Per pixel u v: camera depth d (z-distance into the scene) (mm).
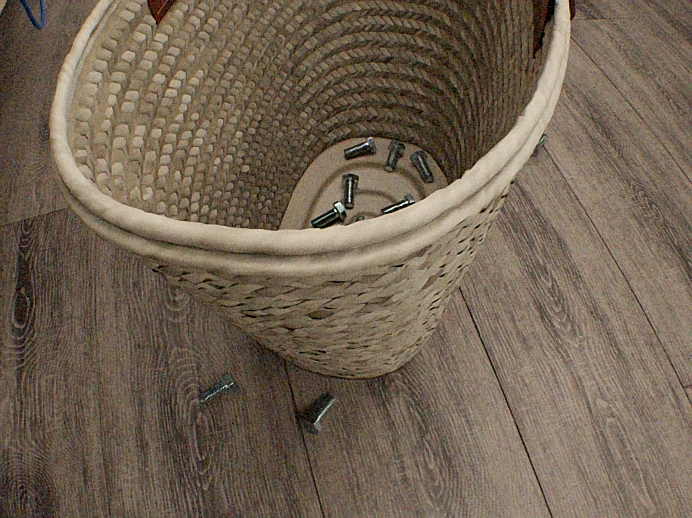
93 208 184
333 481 486
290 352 403
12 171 720
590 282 606
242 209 524
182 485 481
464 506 470
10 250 637
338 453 502
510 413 522
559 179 696
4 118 794
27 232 654
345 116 708
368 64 677
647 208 670
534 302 592
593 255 627
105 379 541
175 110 375
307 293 209
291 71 602
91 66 261
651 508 456
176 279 234
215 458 497
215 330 575
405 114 704
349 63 671
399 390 537
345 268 180
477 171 189
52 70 864
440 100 666
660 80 836
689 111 791
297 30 588
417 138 712
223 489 480
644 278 608
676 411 512
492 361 553
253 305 247
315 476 489
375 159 706
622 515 455
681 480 469
